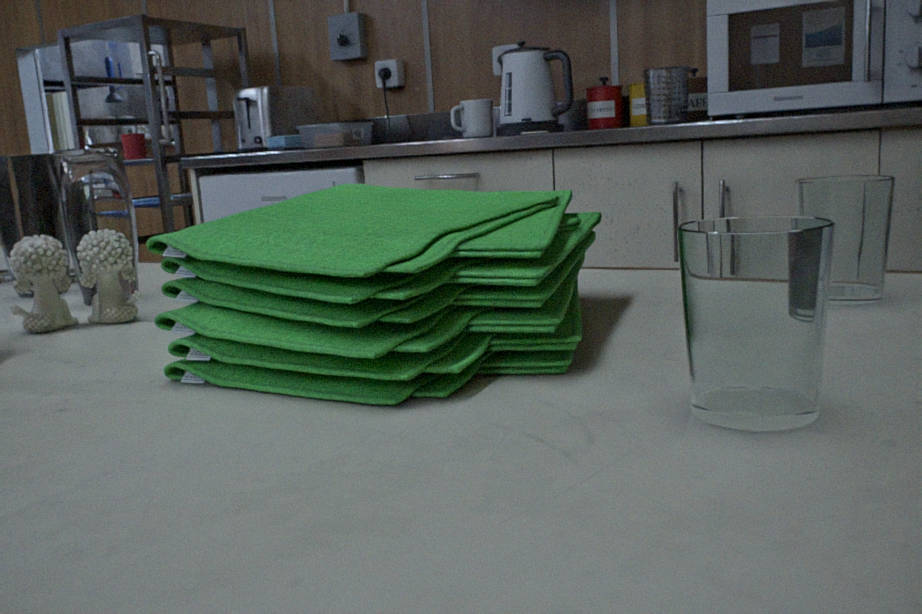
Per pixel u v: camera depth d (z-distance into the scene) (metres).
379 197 0.702
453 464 0.380
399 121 2.687
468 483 0.358
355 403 0.481
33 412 0.506
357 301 0.472
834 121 1.579
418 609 0.264
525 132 1.953
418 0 2.596
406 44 2.645
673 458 0.370
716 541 0.294
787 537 0.294
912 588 0.257
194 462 0.405
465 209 0.616
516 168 1.935
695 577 0.272
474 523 0.320
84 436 0.455
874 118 1.547
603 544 0.297
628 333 0.604
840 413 0.413
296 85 2.875
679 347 0.556
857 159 1.600
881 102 1.704
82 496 0.372
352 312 0.493
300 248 0.527
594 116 2.256
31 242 0.735
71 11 3.314
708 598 0.259
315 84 2.838
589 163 1.850
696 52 2.242
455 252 0.520
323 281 0.508
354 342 0.483
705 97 2.126
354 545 0.309
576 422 0.425
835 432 0.388
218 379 0.533
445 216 0.587
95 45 4.148
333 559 0.300
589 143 1.811
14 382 0.581
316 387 0.502
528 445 0.398
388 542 0.310
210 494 0.365
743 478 0.345
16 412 0.509
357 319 0.479
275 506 0.348
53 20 3.372
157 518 0.344
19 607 0.281
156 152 2.457
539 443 0.399
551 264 0.526
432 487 0.357
